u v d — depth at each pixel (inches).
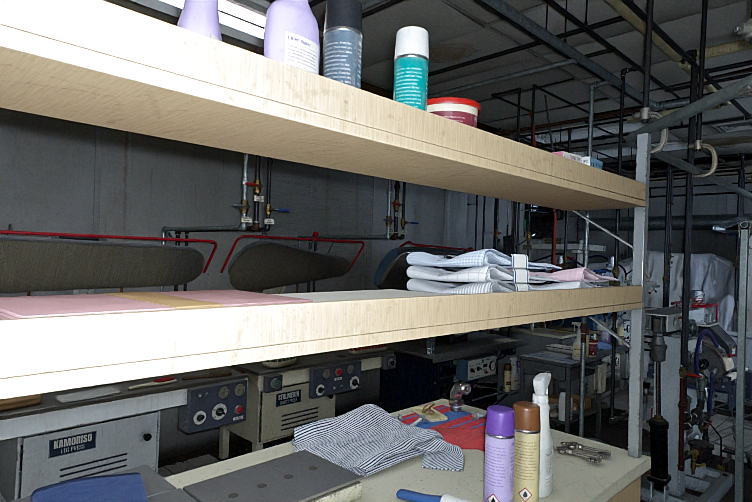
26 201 121.22
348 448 59.37
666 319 121.40
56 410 87.51
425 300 33.57
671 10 107.62
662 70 141.15
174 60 21.78
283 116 25.60
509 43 127.02
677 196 296.97
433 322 34.20
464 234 241.50
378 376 203.56
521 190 49.88
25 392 18.40
